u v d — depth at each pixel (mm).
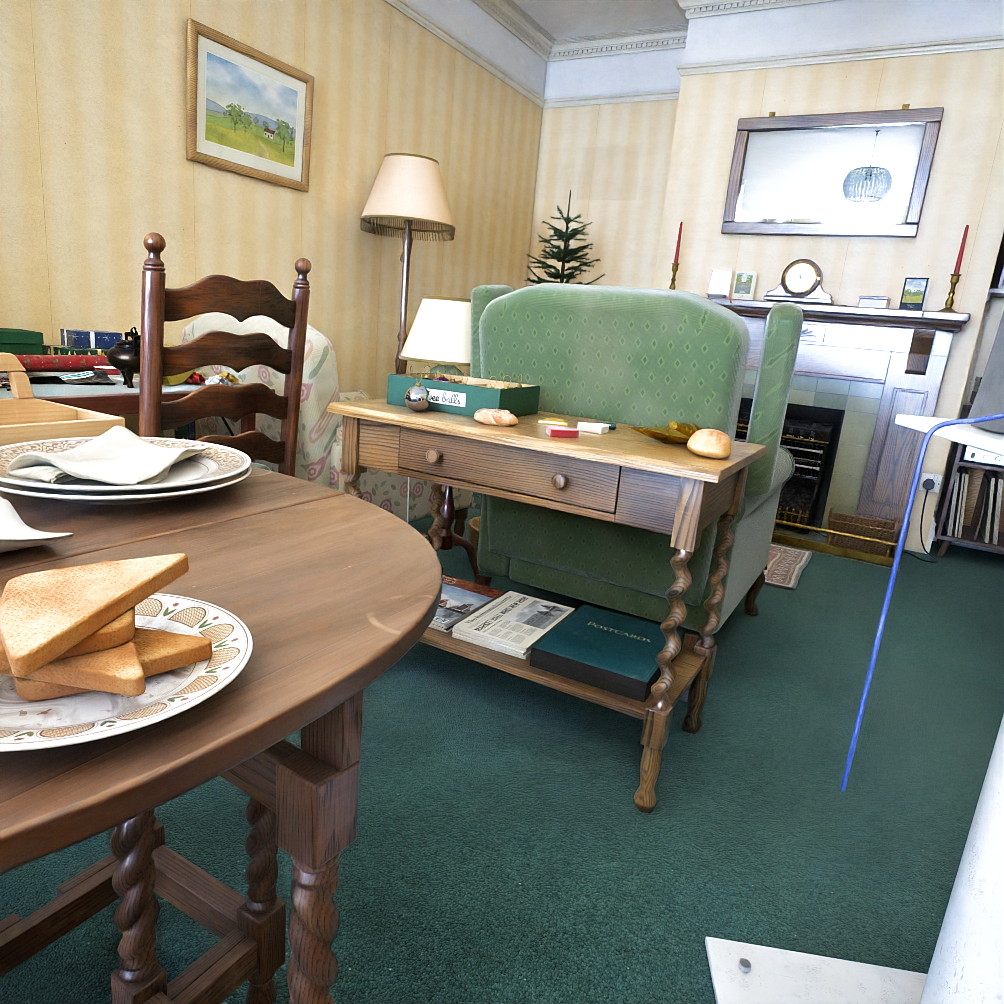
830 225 3523
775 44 3535
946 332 3339
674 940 1138
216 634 426
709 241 3848
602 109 4365
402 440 1582
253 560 594
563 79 4453
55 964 1004
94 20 2186
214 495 778
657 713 1377
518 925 1140
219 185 2666
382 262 3528
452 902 1173
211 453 859
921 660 2296
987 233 3246
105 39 2223
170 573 406
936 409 3461
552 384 1856
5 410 876
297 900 548
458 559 2863
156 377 1420
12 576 517
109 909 1101
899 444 3511
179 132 2491
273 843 898
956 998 800
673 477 1291
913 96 3295
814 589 2892
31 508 677
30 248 2157
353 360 3486
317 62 2945
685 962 1100
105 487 652
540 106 4516
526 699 1834
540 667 1545
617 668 1483
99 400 1620
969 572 3330
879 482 3584
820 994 1052
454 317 2170
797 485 3862
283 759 548
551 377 1851
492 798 1439
